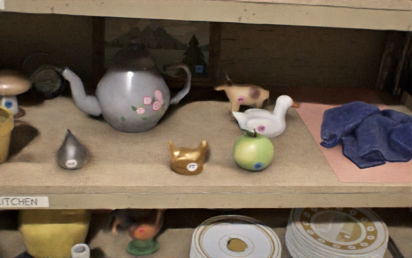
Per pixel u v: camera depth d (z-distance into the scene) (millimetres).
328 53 1397
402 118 1181
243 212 1486
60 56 1310
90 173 941
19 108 1123
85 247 1146
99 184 914
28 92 1209
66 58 1314
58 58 1312
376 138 1064
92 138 1050
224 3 792
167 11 786
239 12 801
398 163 1066
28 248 1227
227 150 1055
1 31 1264
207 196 950
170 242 1348
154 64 1060
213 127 1136
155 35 1267
